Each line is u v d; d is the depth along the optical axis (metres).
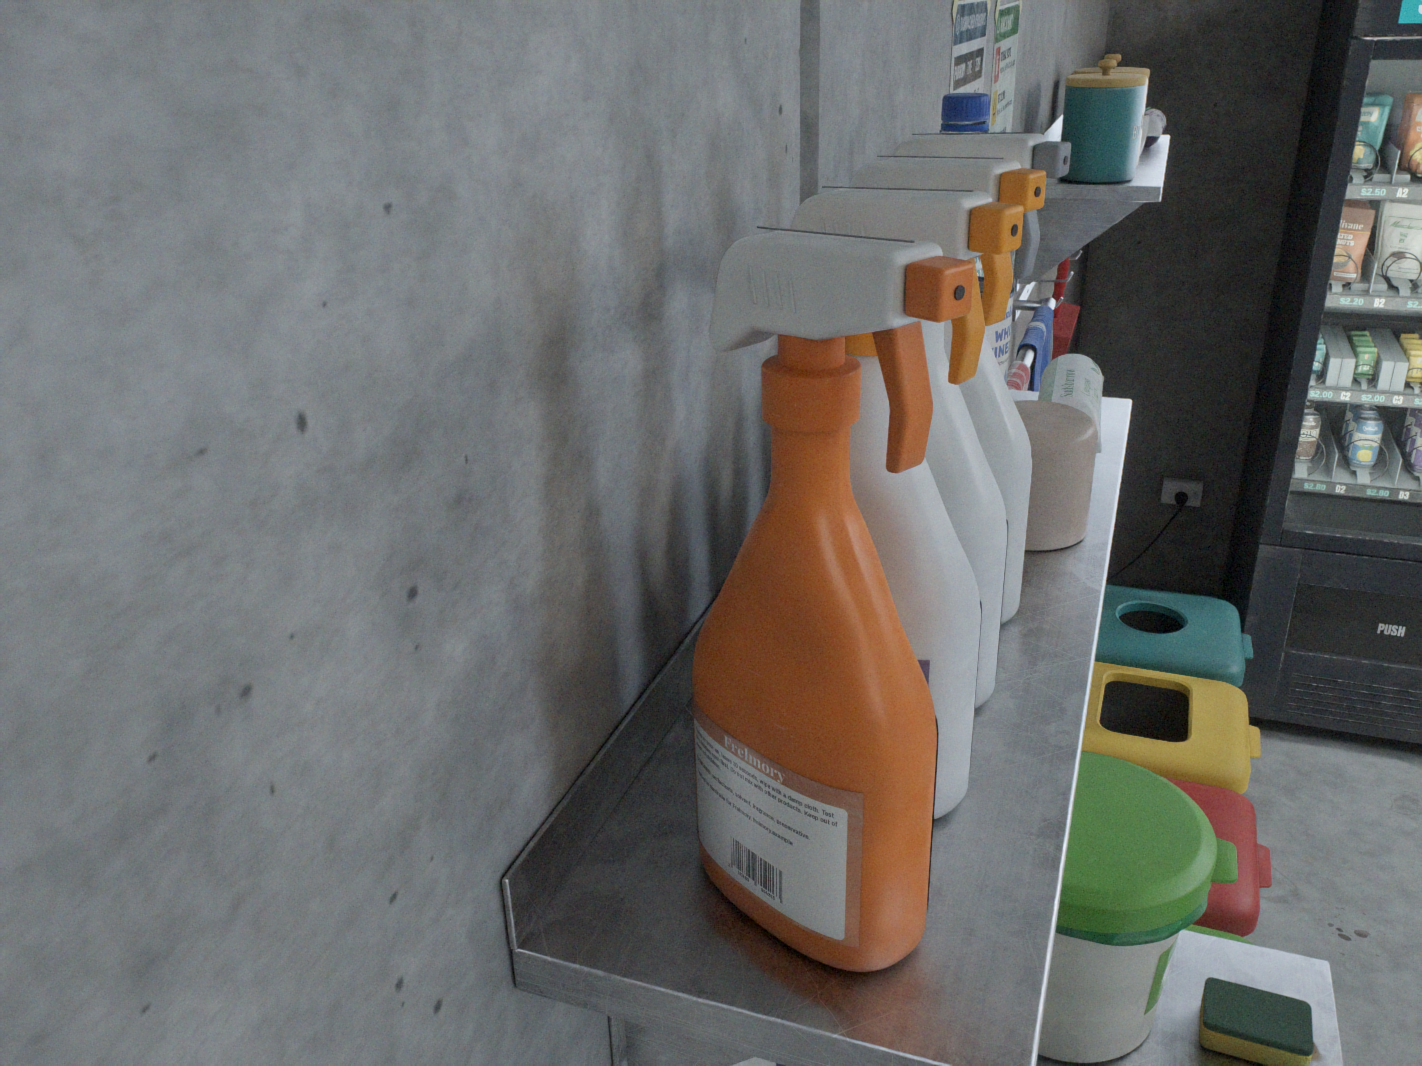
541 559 0.451
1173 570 3.833
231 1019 0.315
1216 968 1.221
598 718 0.521
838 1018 0.428
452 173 0.364
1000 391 0.636
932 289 0.335
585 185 0.448
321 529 0.325
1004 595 0.668
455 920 0.422
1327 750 3.051
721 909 0.480
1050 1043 1.112
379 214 0.332
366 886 0.367
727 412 0.635
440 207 0.360
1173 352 3.564
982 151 0.586
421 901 0.399
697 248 0.565
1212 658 2.312
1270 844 2.729
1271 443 2.924
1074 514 0.766
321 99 0.304
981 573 0.565
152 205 0.257
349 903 0.359
